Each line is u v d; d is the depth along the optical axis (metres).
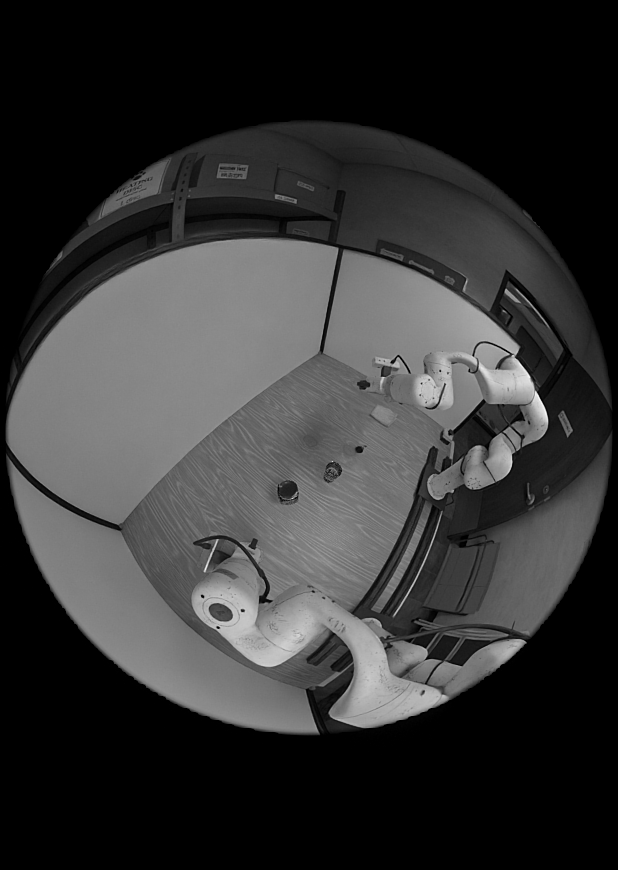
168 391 0.459
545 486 0.340
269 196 0.246
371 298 0.768
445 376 0.322
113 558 0.224
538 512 0.383
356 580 0.476
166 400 0.468
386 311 0.771
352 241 0.989
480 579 0.565
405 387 0.355
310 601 0.127
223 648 0.226
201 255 0.266
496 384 0.241
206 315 0.424
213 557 0.254
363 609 0.374
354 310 0.875
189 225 0.326
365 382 0.526
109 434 0.302
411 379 0.339
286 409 0.882
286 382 0.995
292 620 0.109
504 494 0.783
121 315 0.195
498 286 0.473
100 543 0.207
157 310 0.280
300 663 0.230
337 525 0.598
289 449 0.759
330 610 0.115
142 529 0.437
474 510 1.077
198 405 0.610
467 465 0.449
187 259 0.244
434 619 0.638
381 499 0.671
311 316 0.877
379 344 0.929
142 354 0.314
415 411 1.004
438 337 0.679
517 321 1.837
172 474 0.609
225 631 0.084
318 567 0.501
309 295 0.747
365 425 0.884
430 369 0.342
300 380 1.018
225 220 0.440
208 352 0.519
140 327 0.265
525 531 0.435
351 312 0.895
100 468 0.286
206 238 0.223
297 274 0.591
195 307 0.374
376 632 0.253
